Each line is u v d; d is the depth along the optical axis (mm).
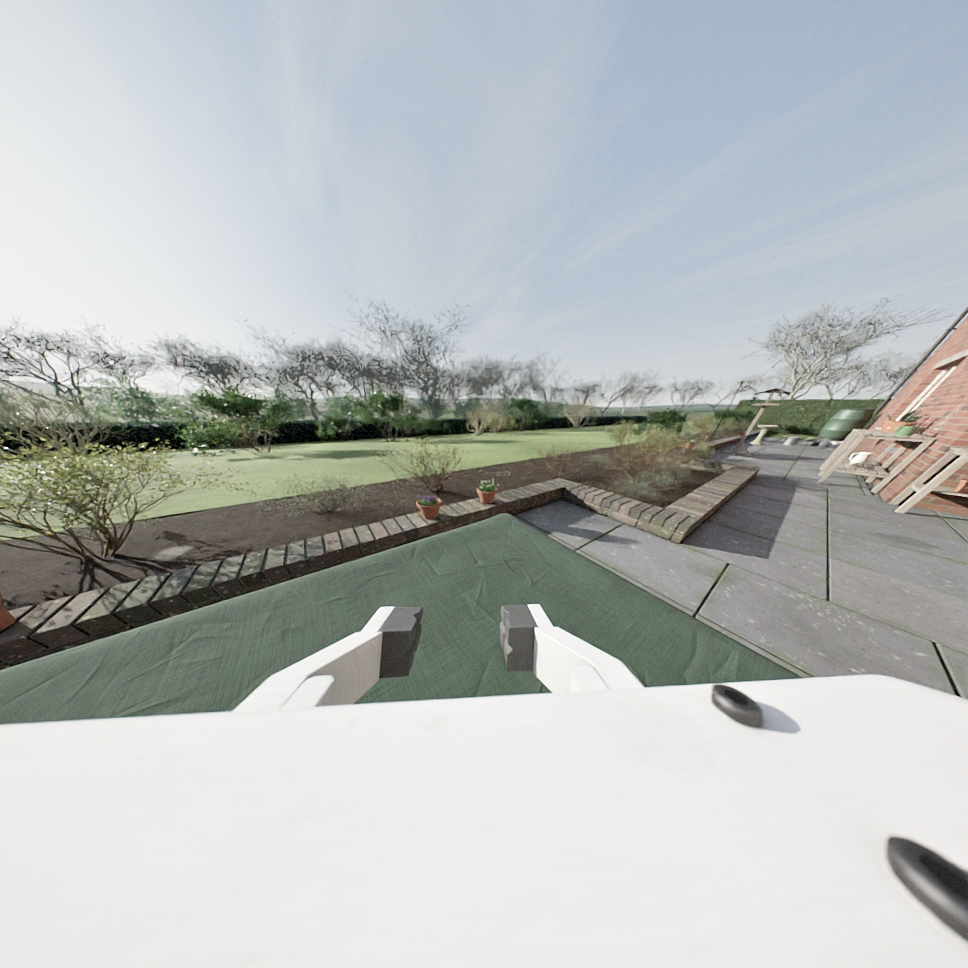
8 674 228
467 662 252
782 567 1301
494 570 393
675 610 319
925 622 977
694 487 2614
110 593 855
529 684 233
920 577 1249
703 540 1553
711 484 2277
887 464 2821
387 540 1281
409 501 1901
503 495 1875
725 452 4765
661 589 1122
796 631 923
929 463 2085
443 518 1473
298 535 1500
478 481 2640
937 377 4074
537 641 70
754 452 4942
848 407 8176
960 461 1803
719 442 5317
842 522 1858
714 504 1800
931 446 2264
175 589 880
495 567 400
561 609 320
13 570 1152
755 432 8084
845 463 2991
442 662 251
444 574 381
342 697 57
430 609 316
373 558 410
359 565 392
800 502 2251
